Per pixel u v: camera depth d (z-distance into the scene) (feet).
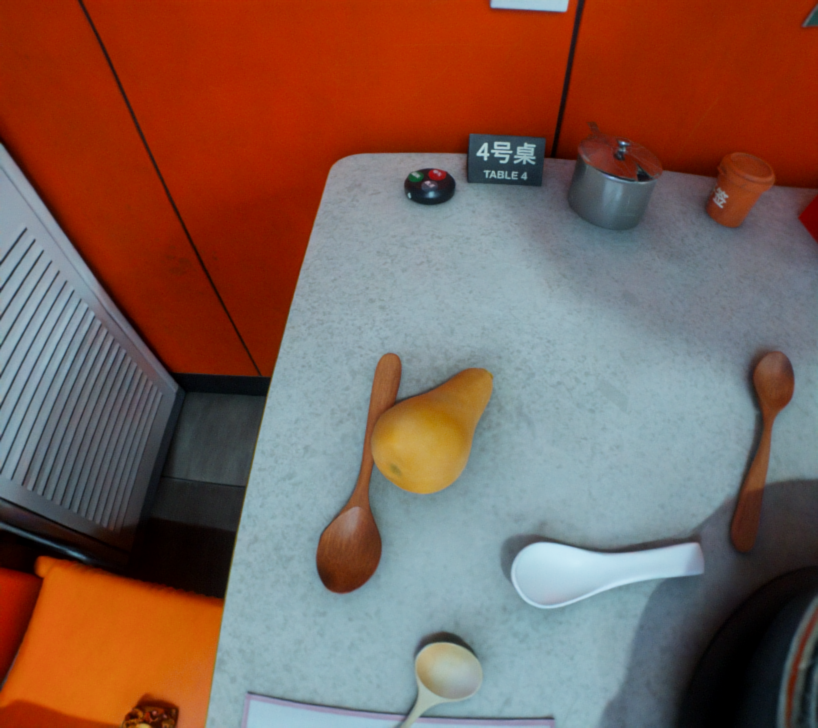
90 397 2.789
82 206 2.332
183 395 4.145
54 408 2.436
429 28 1.490
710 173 1.823
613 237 1.528
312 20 1.487
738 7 1.264
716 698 0.715
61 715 1.518
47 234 2.285
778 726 0.500
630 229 1.549
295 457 1.159
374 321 1.381
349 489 1.104
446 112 1.798
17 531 2.528
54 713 1.524
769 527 0.937
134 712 1.468
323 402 1.242
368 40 1.550
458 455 0.951
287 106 1.822
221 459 3.822
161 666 1.645
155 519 3.540
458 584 0.962
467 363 1.279
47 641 1.706
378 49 1.581
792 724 0.489
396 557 1.006
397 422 0.961
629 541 0.973
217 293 2.976
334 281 1.484
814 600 0.575
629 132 1.741
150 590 1.895
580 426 1.148
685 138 1.704
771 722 0.531
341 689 0.848
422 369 1.278
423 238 1.569
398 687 0.845
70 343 2.573
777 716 0.527
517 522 1.029
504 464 1.111
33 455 2.244
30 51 1.562
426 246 1.545
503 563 0.979
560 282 1.422
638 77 1.524
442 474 0.942
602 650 0.844
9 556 1.839
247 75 1.693
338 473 1.129
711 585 0.885
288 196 2.257
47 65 1.611
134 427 3.310
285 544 1.037
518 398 1.207
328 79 1.705
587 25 1.393
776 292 1.351
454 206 1.657
